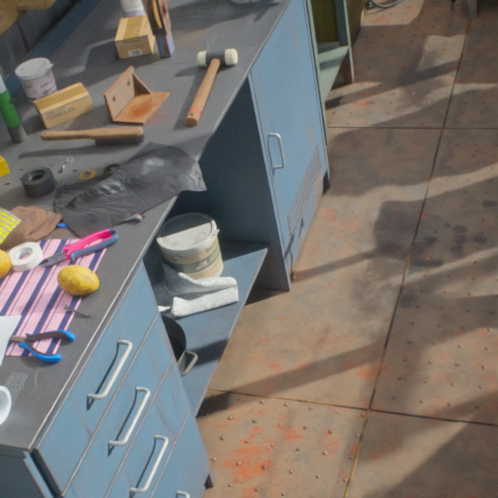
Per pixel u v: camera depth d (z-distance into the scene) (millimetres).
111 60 2544
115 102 2250
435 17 4226
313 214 3251
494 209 3068
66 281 1719
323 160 3248
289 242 2927
